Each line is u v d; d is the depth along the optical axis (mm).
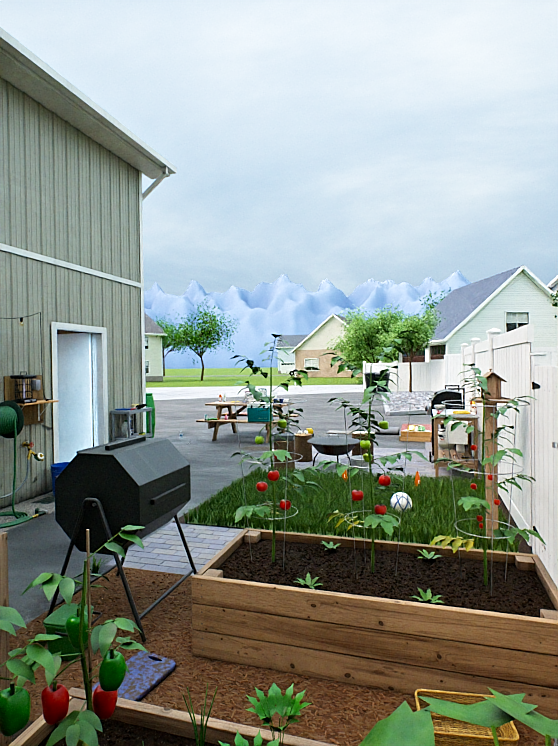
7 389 5307
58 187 6112
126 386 7466
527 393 3924
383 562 2807
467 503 2312
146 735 1507
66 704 1339
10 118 5386
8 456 5342
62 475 2852
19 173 5523
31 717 2104
